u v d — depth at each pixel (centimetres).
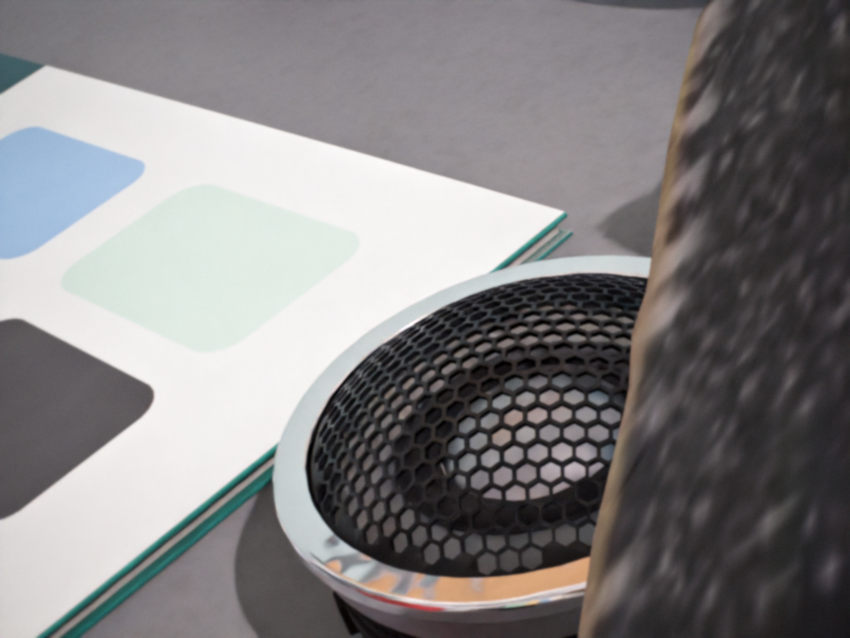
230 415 30.8
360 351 25.9
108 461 30.7
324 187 36.8
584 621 6.7
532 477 22.7
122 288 35.8
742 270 7.5
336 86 42.2
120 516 29.2
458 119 38.9
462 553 21.3
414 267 33.1
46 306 36.1
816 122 7.8
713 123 9.2
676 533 6.4
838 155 7.3
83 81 45.7
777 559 5.6
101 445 31.2
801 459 5.9
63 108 44.6
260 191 37.5
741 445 6.3
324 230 35.3
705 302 7.7
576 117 37.4
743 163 8.3
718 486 6.3
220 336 33.1
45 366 34.1
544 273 26.2
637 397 7.7
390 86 41.3
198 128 41.1
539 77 39.5
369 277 33.3
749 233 7.7
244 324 33.2
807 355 6.3
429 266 33.0
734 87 9.2
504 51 41.1
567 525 22.0
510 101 38.9
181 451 30.3
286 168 38.1
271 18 47.1
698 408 7.0
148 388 32.3
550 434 23.0
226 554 28.5
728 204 8.2
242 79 44.2
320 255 34.5
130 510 29.3
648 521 6.7
